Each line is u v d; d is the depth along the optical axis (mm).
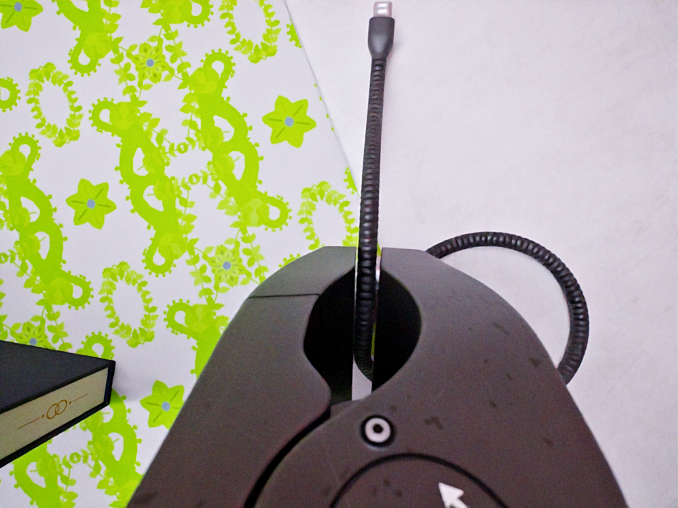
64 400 156
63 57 187
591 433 52
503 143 175
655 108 171
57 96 187
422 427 53
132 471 184
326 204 178
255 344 68
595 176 172
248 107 181
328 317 95
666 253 170
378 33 167
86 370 167
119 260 185
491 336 71
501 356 66
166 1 183
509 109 175
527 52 174
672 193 170
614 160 172
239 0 181
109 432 185
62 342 187
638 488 171
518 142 175
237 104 181
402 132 178
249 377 61
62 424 157
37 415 143
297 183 179
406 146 178
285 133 179
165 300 183
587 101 173
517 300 175
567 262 173
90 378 170
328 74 181
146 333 184
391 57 179
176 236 183
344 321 108
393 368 106
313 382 60
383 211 179
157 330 184
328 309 94
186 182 183
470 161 176
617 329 172
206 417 54
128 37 185
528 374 62
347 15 180
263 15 180
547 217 174
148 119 184
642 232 171
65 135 187
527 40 174
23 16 188
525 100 174
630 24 171
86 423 186
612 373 172
